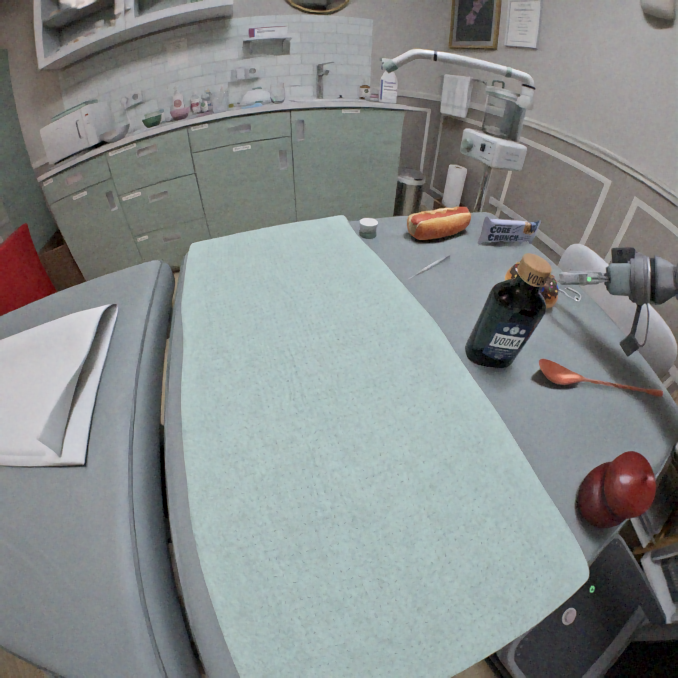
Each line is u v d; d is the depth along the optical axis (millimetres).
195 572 162
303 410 271
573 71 679
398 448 245
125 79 962
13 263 734
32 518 146
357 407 274
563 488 205
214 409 265
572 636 251
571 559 148
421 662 110
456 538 185
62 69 686
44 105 777
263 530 191
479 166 1565
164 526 225
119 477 211
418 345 327
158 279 441
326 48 1238
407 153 1948
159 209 1256
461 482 219
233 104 1294
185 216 1343
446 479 222
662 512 478
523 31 761
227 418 260
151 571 165
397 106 1230
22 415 224
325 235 496
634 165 632
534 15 637
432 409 272
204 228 1434
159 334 383
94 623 96
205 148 1132
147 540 186
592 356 321
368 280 408
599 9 333
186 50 991
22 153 858
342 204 1606
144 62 940
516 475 217
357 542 187
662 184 540
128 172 1050
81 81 818
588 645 209
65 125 760
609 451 222
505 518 191
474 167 1611
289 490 217
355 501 212
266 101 1197
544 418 263
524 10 660
